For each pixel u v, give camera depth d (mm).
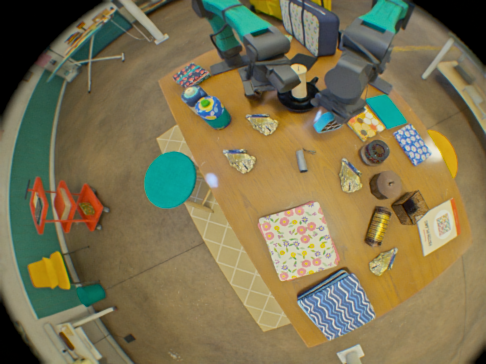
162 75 1583
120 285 1583
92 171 1698
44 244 1426
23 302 713
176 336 1465
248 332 1353
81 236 1717
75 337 866
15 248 915
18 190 1154
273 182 590
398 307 1154
